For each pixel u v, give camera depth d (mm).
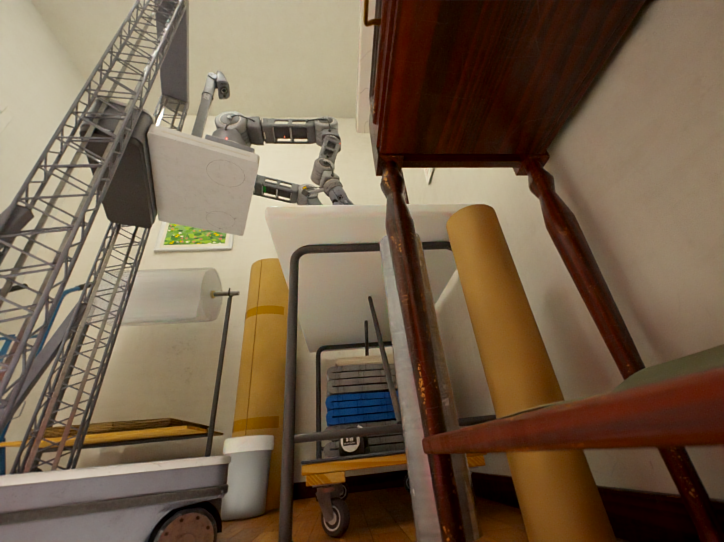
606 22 418
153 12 1239
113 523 509
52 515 483
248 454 1183
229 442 1202
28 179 704
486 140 563
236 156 1082
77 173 2405
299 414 1708
